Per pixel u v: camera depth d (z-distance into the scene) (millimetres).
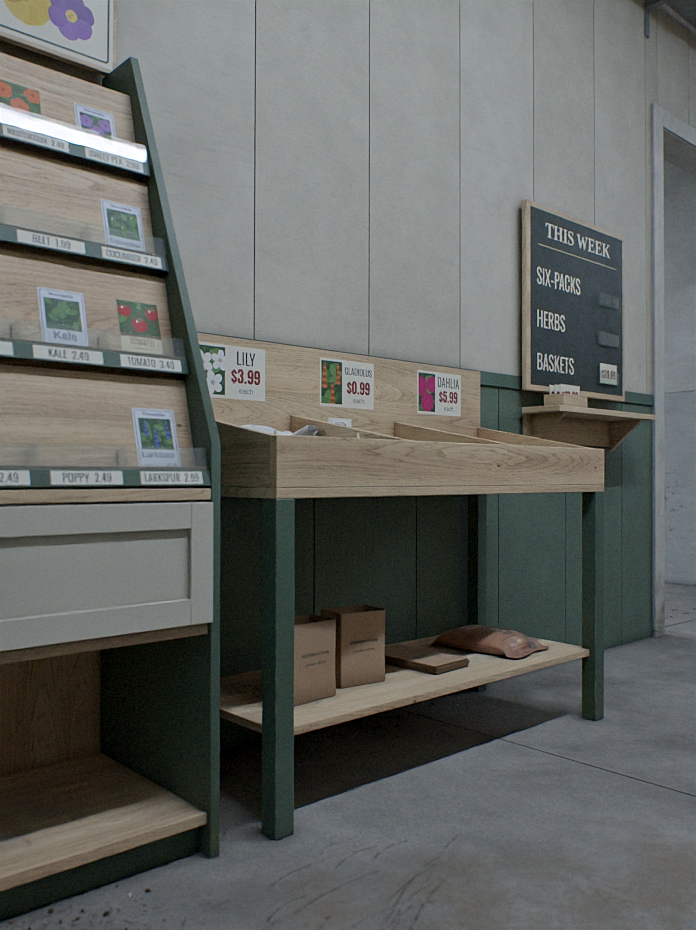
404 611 2450
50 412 1334
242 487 1610
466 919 1252
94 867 1344
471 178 2673
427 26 2534
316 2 2230
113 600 1323
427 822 1605
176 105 1936
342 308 2289
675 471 5186
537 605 2908
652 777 1845
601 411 2879
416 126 2497
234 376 1995
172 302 1561
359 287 2333
